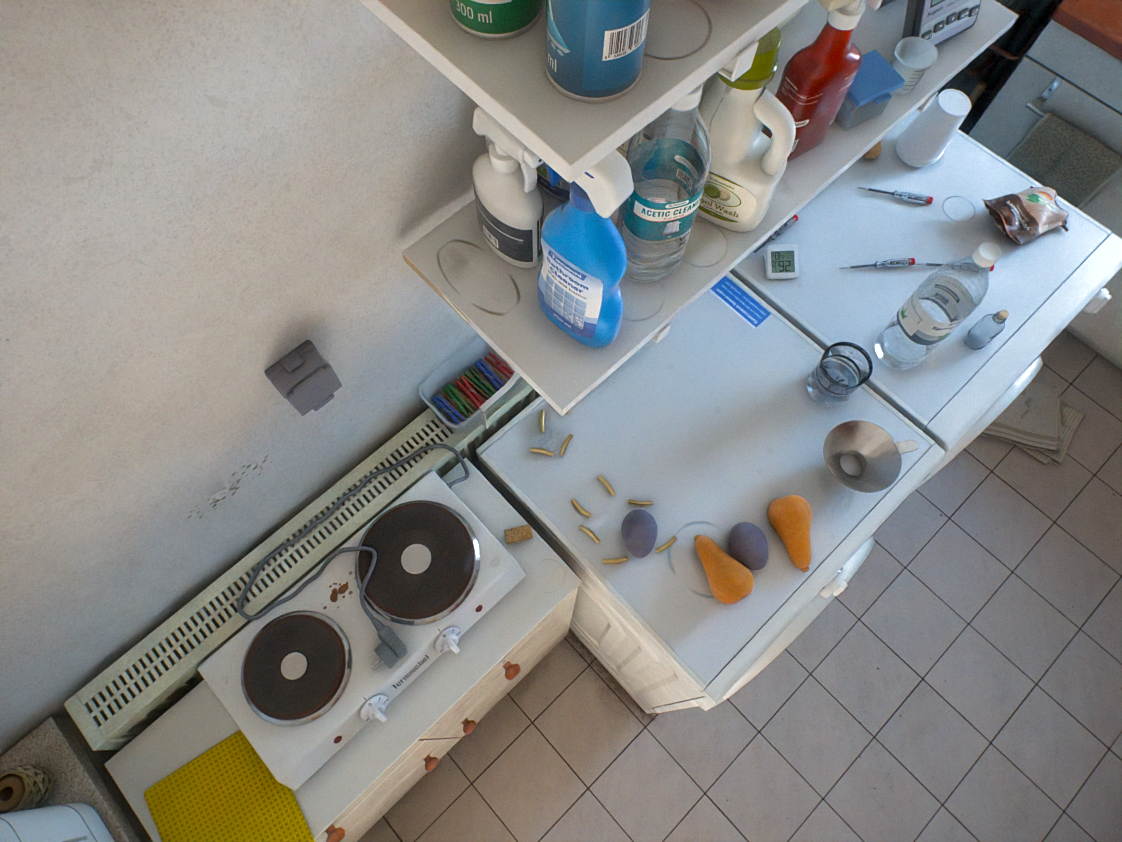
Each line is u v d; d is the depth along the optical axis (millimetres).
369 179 817
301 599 1163
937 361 1392
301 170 739
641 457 1320
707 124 817
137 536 983
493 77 503
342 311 953
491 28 507
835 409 1356
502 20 502
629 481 1303
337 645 1121
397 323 1068
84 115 554
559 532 1268
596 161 495
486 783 1887
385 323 1045
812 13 1080
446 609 1149
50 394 715
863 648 2012
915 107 1026
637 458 1320
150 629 1191
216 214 703
